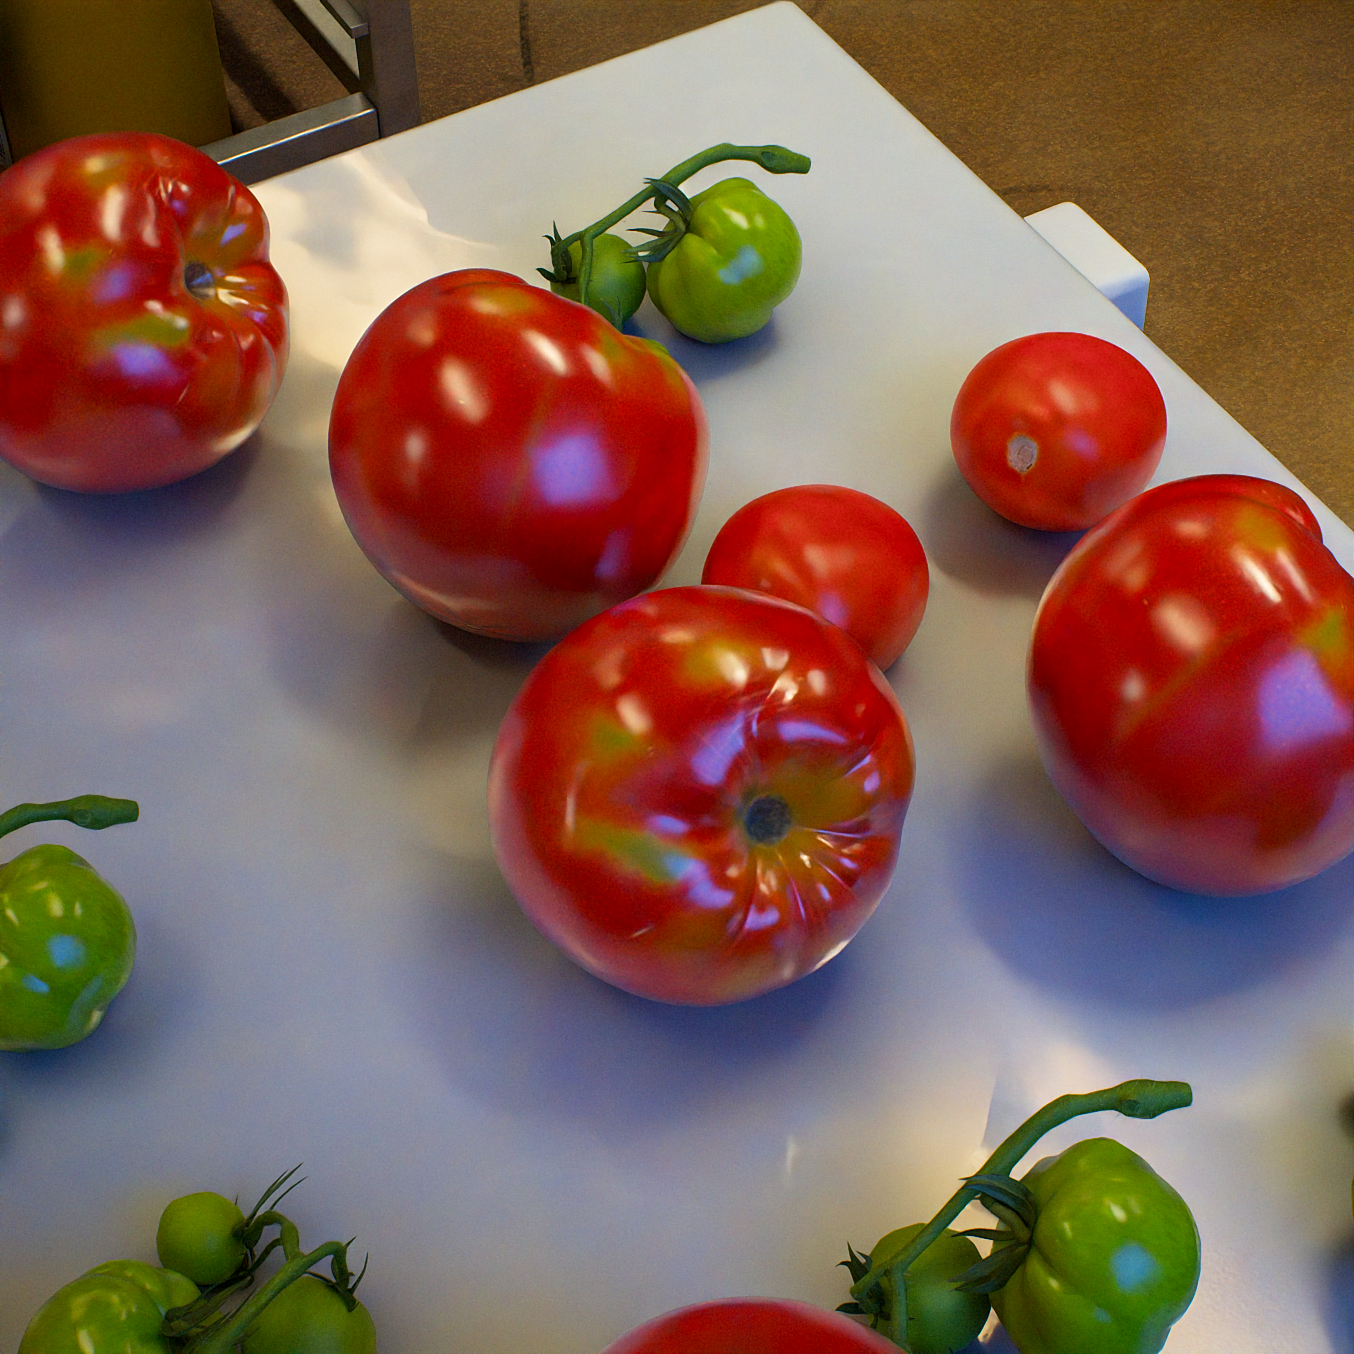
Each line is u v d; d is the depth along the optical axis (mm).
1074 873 807
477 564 809
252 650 872
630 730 712
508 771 737
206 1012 781
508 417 797
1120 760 744
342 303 982
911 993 780
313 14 2239
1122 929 793
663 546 828
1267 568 736
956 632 871
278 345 896
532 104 1057
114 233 849
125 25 2146
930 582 886
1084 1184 667
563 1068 766
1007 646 867
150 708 857
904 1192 737
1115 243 1016
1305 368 2138
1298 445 2081
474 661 867
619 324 936
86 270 845
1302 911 796
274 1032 776
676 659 718
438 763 840
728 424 937
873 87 1060
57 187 854
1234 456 922
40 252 846
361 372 823
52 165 862
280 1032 776
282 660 869
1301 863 753
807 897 732
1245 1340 707
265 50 2440
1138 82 2383
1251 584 734
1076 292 978
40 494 921
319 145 2149
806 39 1081
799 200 1016
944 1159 744
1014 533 900
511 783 734
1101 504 865
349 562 897
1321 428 2093
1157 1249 660
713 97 1058
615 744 713
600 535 809
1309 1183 737
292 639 875
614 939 721
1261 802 735
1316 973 782
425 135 1046
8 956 740
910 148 1035
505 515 800
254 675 865
